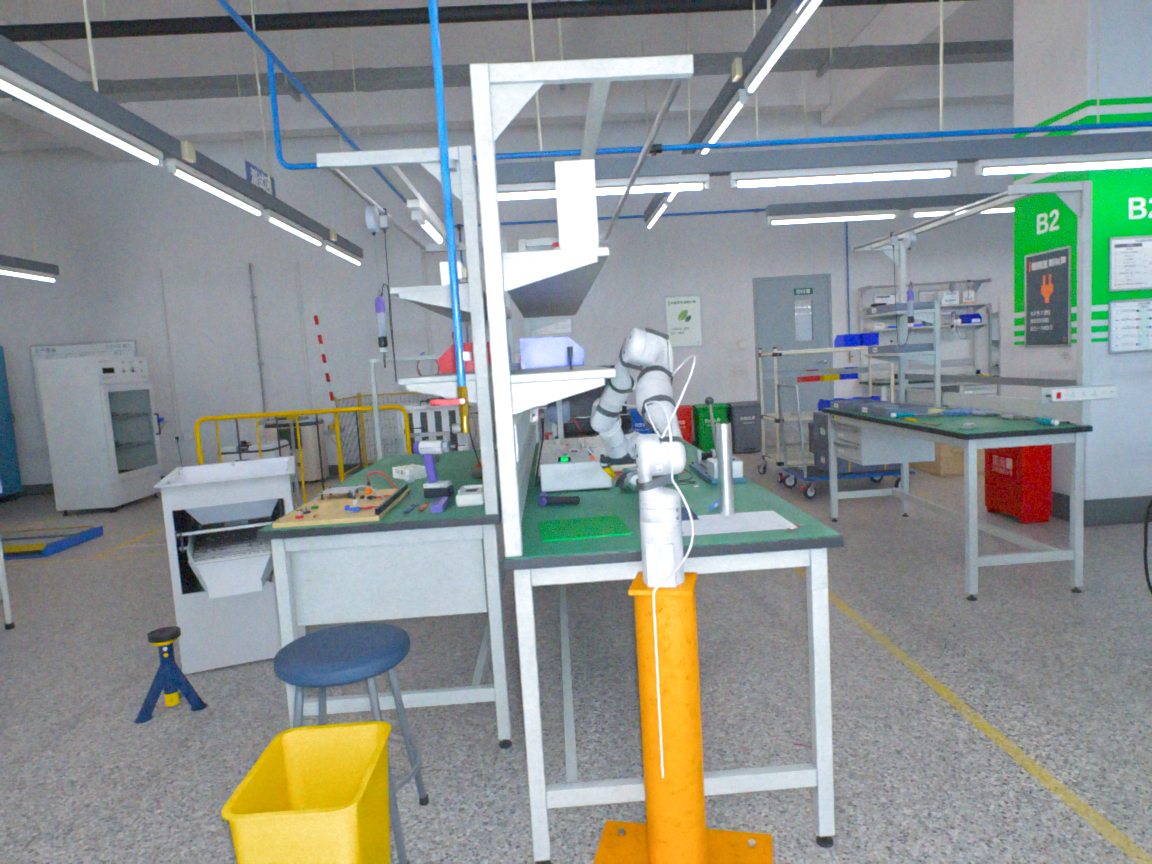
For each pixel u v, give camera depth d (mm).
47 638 3731
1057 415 3573
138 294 8730
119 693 3010
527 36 7298
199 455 5199
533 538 1875
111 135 3465
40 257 8641
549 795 1794
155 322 8769
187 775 2351
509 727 2393
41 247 8631
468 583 2392
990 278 8733
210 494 3139
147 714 2767
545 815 1793
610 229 3613
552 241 3939
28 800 2263
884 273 9094
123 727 2709
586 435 5738
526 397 1691
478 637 3387
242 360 8856
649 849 1693
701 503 2179
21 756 2539
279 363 8878
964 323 8992
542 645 3246
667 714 1608
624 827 1941
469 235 2218
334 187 8710
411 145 8703
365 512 2381
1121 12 4353
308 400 8936
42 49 6821
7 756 2545
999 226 9100
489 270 1643
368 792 1481
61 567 5202
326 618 2382
